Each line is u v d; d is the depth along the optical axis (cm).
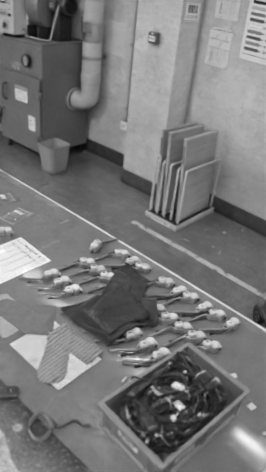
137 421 100.9
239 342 137.7
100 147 442.6
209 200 376.8
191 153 314.5
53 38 365.9
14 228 176.2
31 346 126.0
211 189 371.4
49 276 150.2
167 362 115.8
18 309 137.3
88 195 375.8
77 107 402.8
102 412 100.8
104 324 131.6
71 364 122.4
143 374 109.8
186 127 332.0
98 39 356.5
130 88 348.4
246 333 141.4
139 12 307.3
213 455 104.7
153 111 343.3
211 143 329.6
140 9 305.4
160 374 108.4
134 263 162.9
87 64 370.5
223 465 102.7
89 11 340.4
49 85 374.2
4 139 464.7
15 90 394.4
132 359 127.2
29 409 109.2
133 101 352.7
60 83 382.2
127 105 391.0
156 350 131.1
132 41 353.1
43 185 382.5
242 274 306.4
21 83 383.5
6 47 378.6
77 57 380.2
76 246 170.5
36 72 365.5
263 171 328.7
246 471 101.8
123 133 413.1
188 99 345.0
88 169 420.0
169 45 304.2
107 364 124.6
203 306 144.5
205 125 346.1
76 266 160.1
